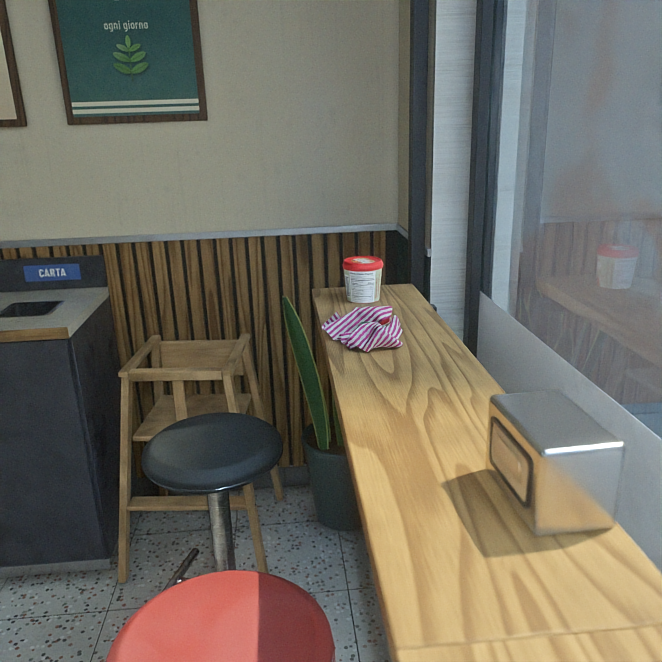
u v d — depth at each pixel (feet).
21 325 6.352
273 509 8.480
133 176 7.451
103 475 7.163
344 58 7.232
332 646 3.171
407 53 6.797
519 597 2.212
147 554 7.675
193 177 7.514
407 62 6.823
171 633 3.187
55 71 7.018
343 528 7.932
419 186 6.217
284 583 3.517
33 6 6.795
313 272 7.998
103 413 7.303
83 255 7.702
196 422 5.432
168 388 8.377
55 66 7.002
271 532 8.009
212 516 5.317
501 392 3.838
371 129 7.512
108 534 7.222
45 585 7.213
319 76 7.271
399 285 6.345
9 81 6.931
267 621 3.243
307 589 7.015
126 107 7.119
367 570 7.279
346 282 5.799
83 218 7.558
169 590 3.494
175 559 7.571
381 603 2.306
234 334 8.175
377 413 3.620
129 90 7.065
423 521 2.643
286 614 3.289
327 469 7.590
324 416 7.576
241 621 3.243
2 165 7.287
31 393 6.449
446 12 5.625
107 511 7.236
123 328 8.021
